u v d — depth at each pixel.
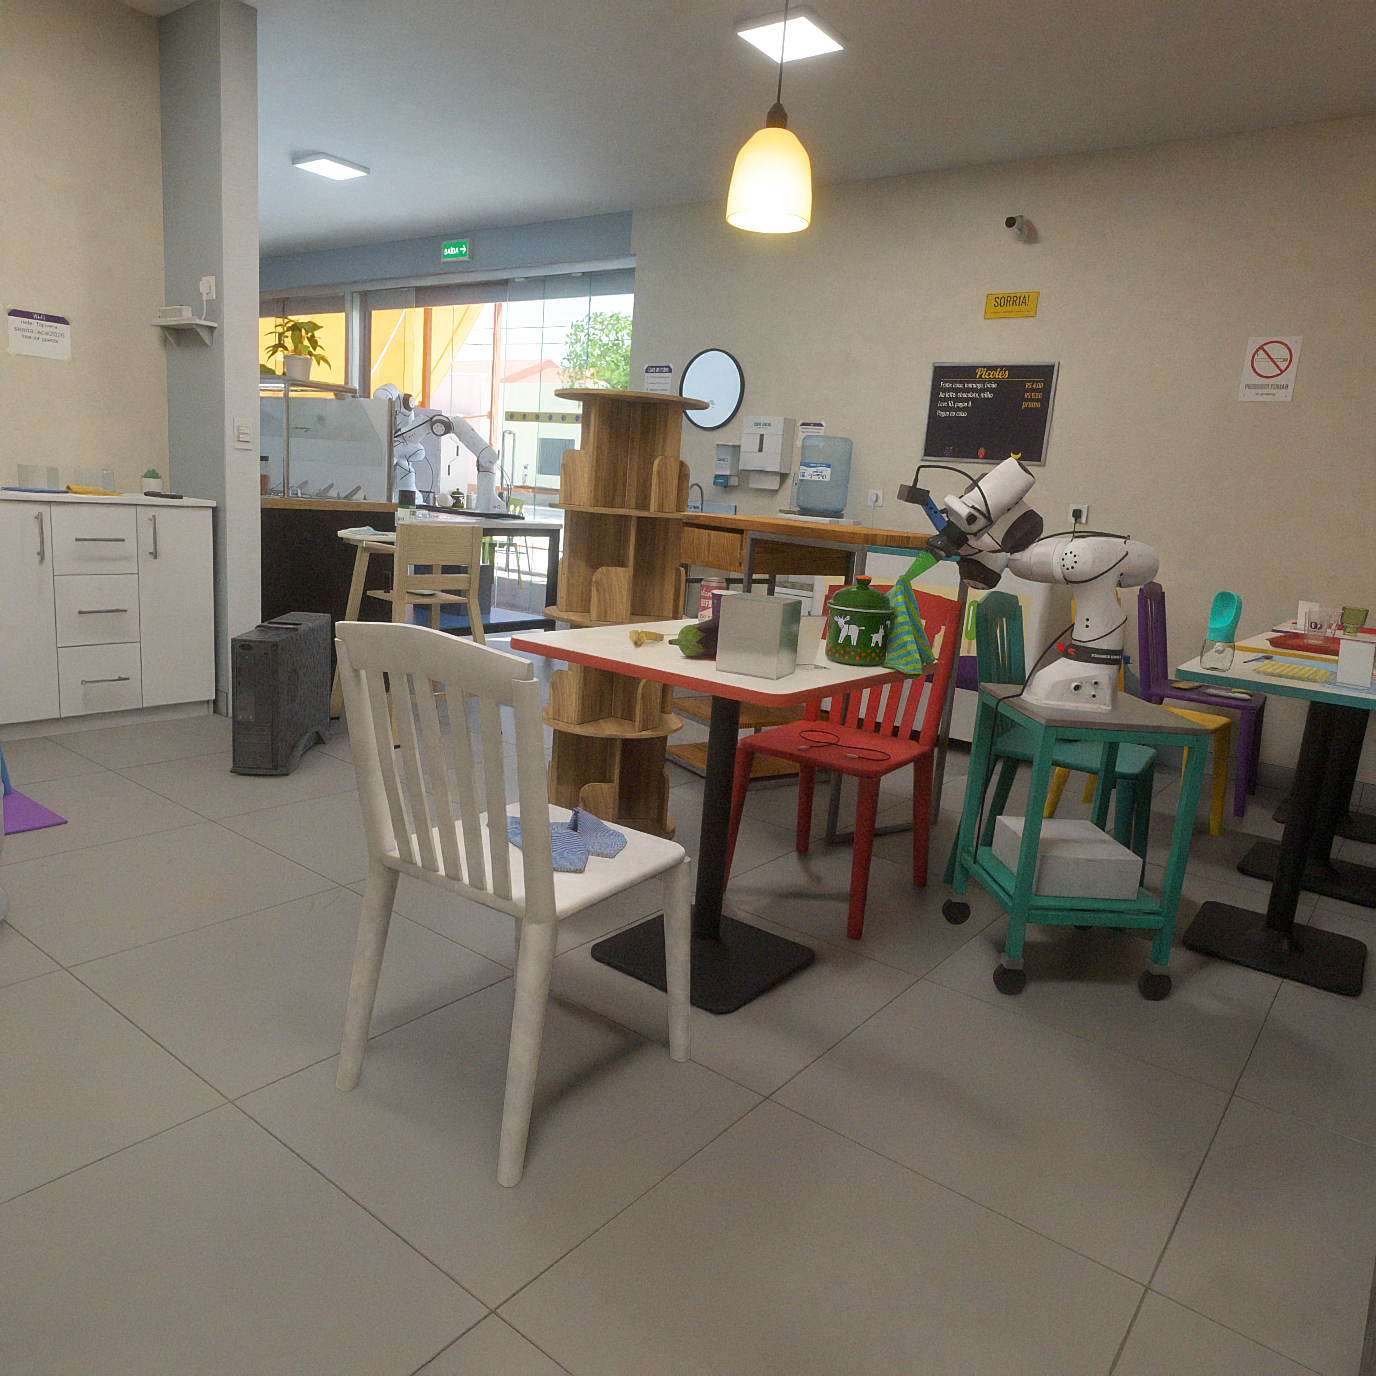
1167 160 4.372
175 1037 1.892
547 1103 1.782
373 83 4.426
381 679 1.585
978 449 5.013
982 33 3.514
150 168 4.002
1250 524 4.335
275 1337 1.266
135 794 3.184
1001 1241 1.533
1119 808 2.697
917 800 2.851
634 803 3.209
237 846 2.830
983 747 2.583
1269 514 4.288
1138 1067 2.053
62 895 2.441
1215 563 4.433
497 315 11.860
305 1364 1.232
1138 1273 1.490
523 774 1.452
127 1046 1.852
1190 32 3.390
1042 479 4.845
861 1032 2.103
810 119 4.442
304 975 2.155
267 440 5.527
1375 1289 1.344
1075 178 4.605
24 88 3.630
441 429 5.992
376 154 5.443
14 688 3.588
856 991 2.277
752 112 4.414
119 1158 1.561
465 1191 1.549
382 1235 1.447
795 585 5.294
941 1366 1.301
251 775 3.461
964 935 2.622
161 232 4.076
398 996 2.100
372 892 1.734
